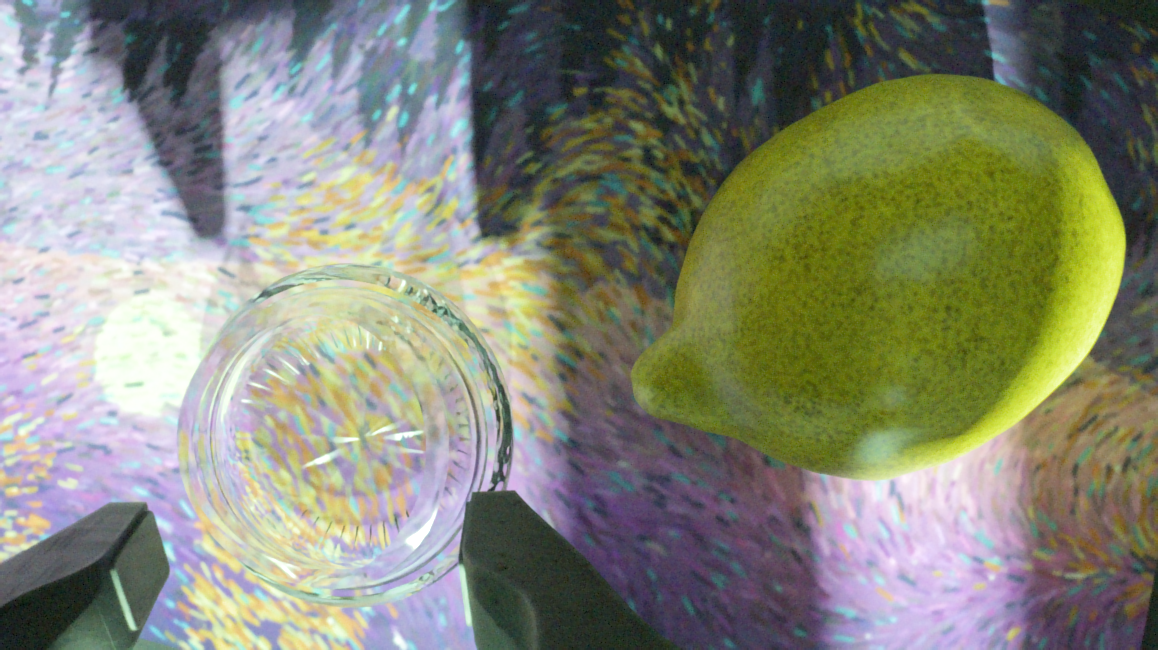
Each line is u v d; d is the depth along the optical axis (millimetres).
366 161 228
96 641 154
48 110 234
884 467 167
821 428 162
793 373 158
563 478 220
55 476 226
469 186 226
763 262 160
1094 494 213
